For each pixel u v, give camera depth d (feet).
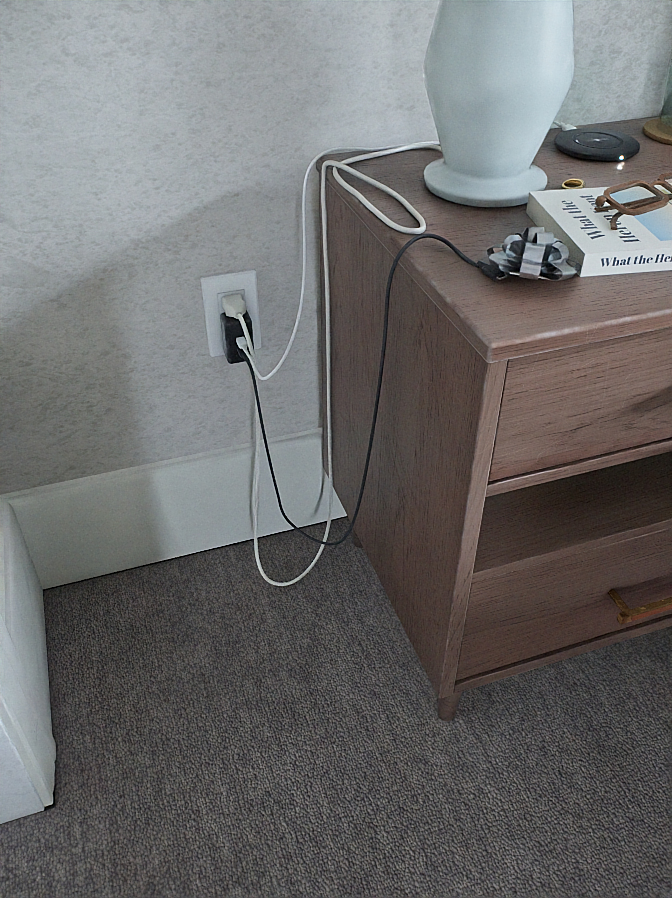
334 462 3.638
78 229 2.876
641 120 3.235
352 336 2.967
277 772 3.109
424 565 2.723
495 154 2.437
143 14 2.530
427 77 2.402
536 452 2.236
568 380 2.099
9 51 2.469
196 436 3.629
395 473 2.817
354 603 3.768
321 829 2.937
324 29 2.740
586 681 3.439
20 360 3.112
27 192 2.740
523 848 2.887
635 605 2.973
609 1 3.021
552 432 2.206
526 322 1.969
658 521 2.668
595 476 2.845
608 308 2.026
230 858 2.855
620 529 2.638
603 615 2.938
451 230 2.391
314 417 3.796
